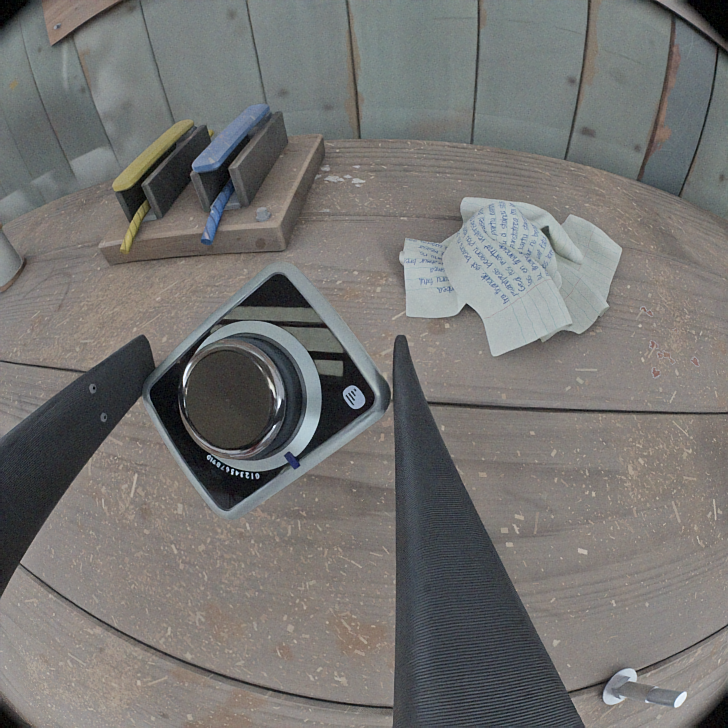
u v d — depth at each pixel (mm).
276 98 390
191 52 316
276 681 134
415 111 393
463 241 229
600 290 242
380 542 173
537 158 366
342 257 280
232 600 159
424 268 252
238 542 176
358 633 148
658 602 127
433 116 395
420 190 326
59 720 86
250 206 281
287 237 287
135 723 106
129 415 221
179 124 301
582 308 230
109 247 289
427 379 219
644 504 163
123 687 121
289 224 288
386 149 379
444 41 298
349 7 271
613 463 180
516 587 153
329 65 346
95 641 136
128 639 142
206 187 268
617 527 159
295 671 138
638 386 203
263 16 280
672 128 285
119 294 286
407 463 56
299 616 154
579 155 390
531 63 296
